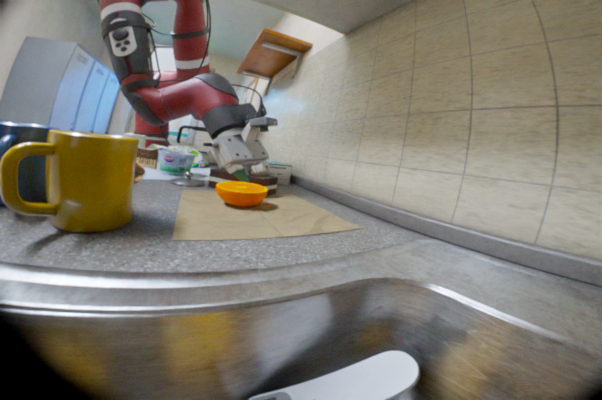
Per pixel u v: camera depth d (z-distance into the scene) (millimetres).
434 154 267
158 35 1771
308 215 280
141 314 51
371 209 321
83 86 1070
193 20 379
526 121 176
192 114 369
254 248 155
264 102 1081
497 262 151
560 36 136
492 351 67
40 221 75
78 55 850
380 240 215
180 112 340
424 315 112
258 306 84
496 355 64
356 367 85
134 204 178
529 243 149
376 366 82
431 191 261
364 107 400
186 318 62
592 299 68
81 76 993
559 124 147
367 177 363
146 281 72
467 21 231
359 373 79
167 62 612
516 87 185
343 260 152
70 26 859
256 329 81
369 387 66
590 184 119
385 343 116
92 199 97
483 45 215
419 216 253
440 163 258
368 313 123
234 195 243
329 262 146
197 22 392
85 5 875
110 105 1678
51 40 632
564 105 143
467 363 72
